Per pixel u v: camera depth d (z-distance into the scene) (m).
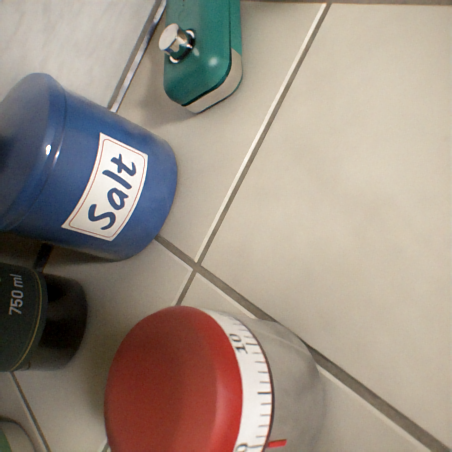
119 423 0.152
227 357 0.140
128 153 0.241
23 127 0.213
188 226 0.253
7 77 0.292
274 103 0.234
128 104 0.333
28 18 0.286
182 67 0.247
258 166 0.229
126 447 0.147
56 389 0.297
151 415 0.143
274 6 0.254
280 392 0.151
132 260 0.279
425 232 0.165
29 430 0.306
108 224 0.243
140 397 0.149
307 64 0.225
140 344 0.156
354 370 0.169
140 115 0.318
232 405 0.134
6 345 0.254
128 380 0.155
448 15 0.182
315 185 0.203
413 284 0.163
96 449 0.254
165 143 0.276
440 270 0.158
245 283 0.215
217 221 0.240
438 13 0.185
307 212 0.202
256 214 0.222
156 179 0.254
